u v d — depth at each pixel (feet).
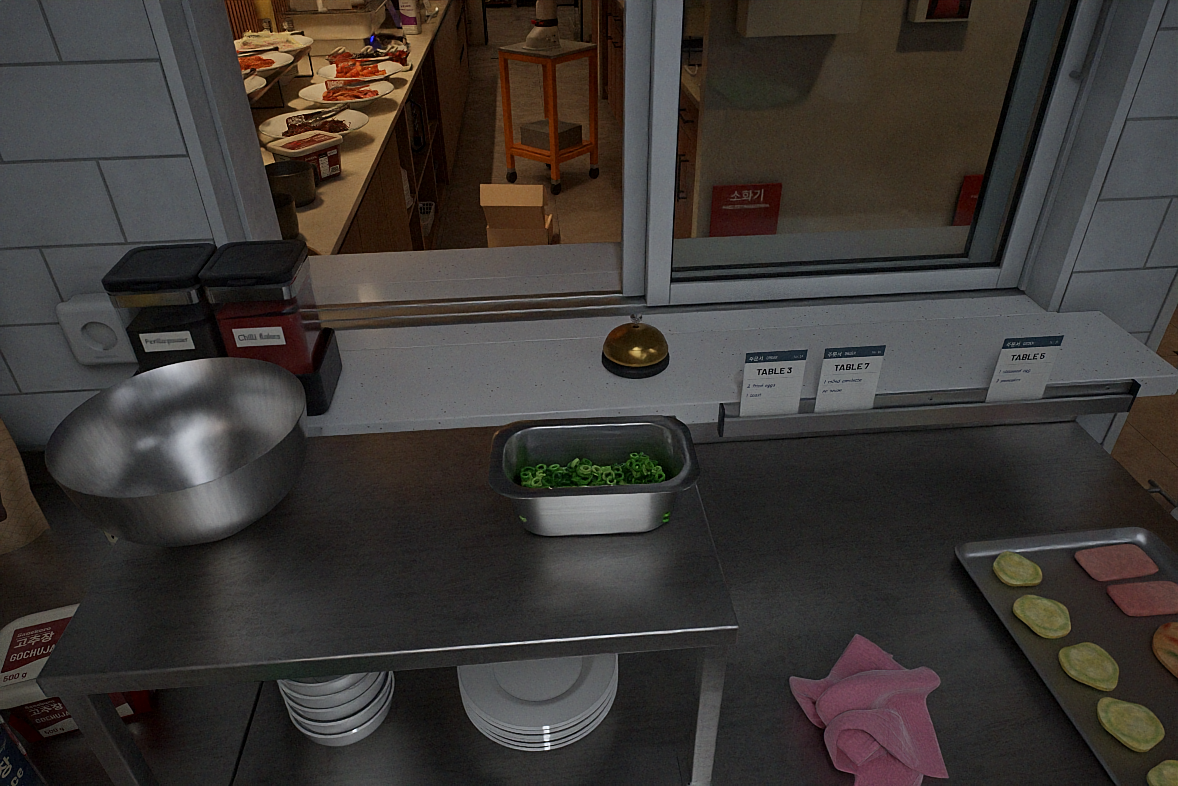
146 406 2.404
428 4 15.289
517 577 2.134
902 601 2.977
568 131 14.809
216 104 3.007
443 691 2.681
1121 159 3.223
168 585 2.129
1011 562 3.083
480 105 20.597
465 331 3.541
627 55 3.156
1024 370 3.048
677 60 3.076
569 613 2.029
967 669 2.723
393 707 2.632
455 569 2.162
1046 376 3.073
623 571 2.147
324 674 1.956
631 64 3.176
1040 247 3.626
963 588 3.026
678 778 2.414
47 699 2.440
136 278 2.683
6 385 3.379
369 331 3.553
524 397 3.094
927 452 3.723
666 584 2.106
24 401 3.429
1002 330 3.478
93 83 2.756
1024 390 3.102
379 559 2.197
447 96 15.618
